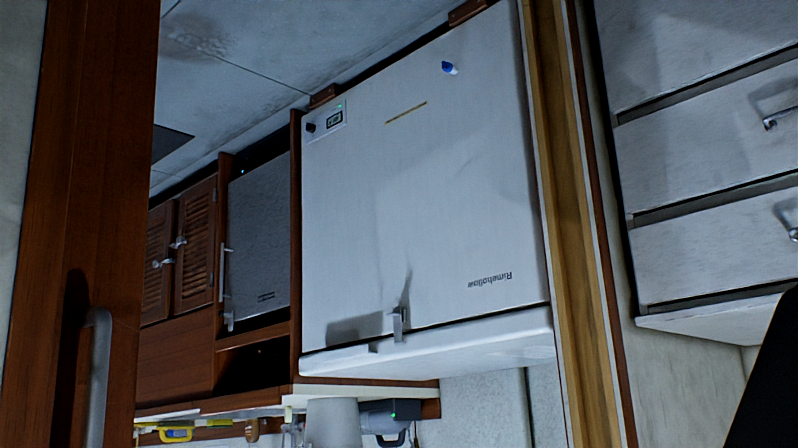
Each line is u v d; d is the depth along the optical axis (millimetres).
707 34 1331
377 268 1817
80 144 689
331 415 2091
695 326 1365
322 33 1845
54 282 595
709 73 1314
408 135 1824
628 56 1444
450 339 1590
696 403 1476
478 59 1692
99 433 587
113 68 735
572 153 1417
